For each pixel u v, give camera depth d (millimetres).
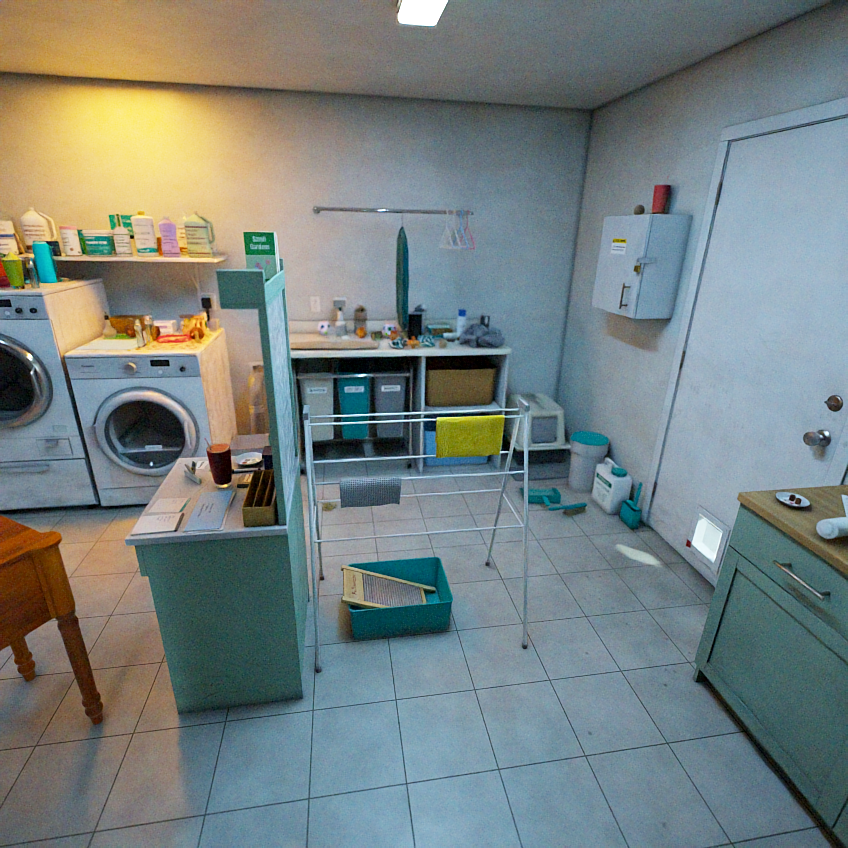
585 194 3586
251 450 3152
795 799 1562
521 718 1802
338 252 3509
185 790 1550
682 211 2593
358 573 2277
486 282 3754
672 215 2500
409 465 3631
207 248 3063
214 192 3253
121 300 3397
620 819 1499
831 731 1397
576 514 3098
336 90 3095
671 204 2675
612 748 1704
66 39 2323
